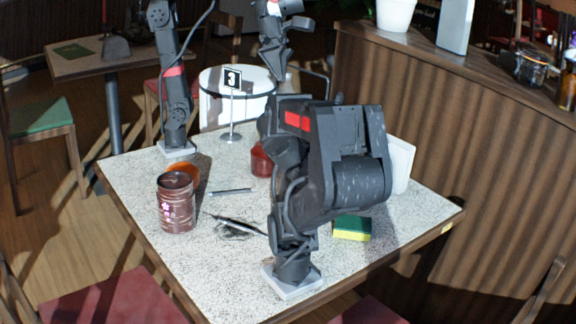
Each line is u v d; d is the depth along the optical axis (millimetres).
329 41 4427
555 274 680
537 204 1056
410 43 1322
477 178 1210
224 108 1866
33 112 2043
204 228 928
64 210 2106
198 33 5052
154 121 3111
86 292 1070
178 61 1076
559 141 962
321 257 877
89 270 1761
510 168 1110
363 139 545
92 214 2109
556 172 987
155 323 1017
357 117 528
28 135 1871
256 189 1076
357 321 1082
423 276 1472
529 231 1092
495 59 1300
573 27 2771
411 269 1513
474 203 1237
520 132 1059
